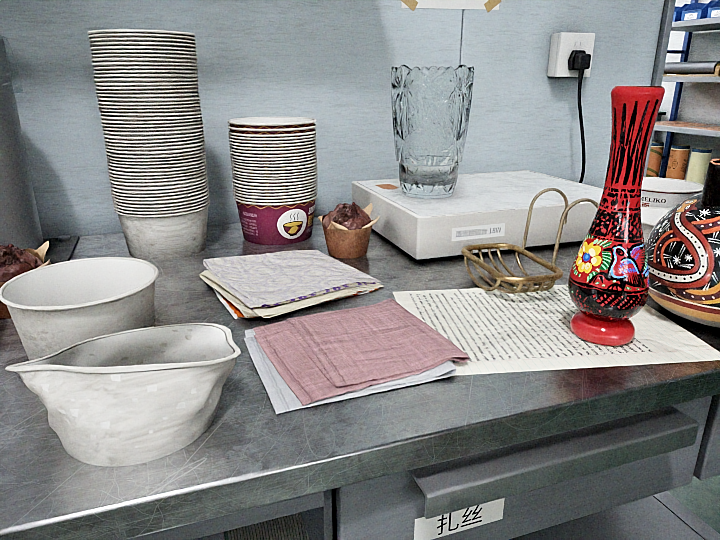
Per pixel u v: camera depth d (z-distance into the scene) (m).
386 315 0.611
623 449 0.484
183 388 0.406
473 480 0.438
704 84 4.121
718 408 0.570
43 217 0.937
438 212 0.810
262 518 0.429
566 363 0.527
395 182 1.037
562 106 1.209
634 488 0.564
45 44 0.863
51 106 0.891
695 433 0.512
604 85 1.228
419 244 0.794
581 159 1.270
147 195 0.776
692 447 0.575
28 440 0.417
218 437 0.420
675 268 0.580
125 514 0.357
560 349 0.553
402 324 0.586
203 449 0.406
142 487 0.369
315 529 0.500
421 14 1.043
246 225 0.899
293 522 0.977
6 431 0.427
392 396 0.473
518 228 0.843
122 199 0.792
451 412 0.451
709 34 4.042
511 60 1.134
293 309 0.634
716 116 4.060
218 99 0.971
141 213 0.784
